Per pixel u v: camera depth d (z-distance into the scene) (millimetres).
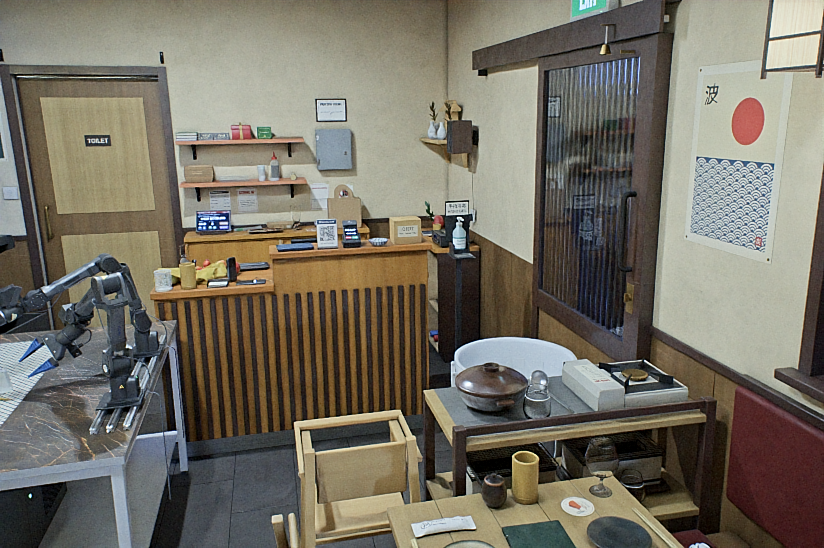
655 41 2393
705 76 2234
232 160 5027
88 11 4608
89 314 2397
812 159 1831
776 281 1985
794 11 1555
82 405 2336
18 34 4549
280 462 3509
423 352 3750
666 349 2555
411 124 5271
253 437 3642
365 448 2037
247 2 4815
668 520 2629
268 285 3451
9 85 4588
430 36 5156
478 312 4808
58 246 4964
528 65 3671
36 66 4598
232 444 3624
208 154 4979
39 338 2448
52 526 2635
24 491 2405
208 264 3657
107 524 2636
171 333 3081
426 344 3756
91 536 2565
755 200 2044
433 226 4974
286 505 3128
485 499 1871
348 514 2162
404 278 3640
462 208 3720
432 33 5154
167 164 4917
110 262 2605
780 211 1952
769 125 1971
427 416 2412
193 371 3479
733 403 2206
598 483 1994
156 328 3151
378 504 2213
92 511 2724
